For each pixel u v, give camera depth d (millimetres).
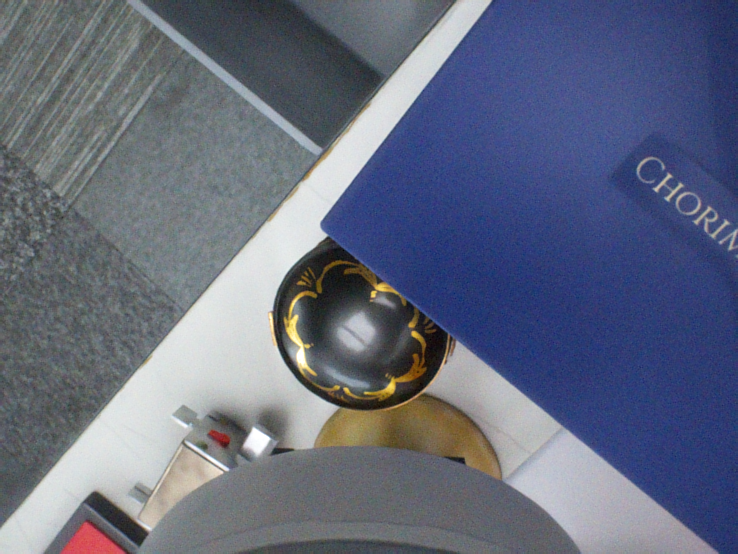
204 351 355
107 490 390
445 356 278
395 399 288
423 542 78
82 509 383
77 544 388
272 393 353
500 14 174
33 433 1548
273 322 291
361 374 279
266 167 1279
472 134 182
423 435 324
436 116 183
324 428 347
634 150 175
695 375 186
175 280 1377
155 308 1403
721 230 175
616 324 187
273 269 335
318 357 282
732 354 183
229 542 80
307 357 285
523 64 175
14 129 1366
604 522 333
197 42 845
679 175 174
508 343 195
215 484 125
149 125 1305
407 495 113
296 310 282
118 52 1281
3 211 1418
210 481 129
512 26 174
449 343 277
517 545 108
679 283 181
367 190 192
